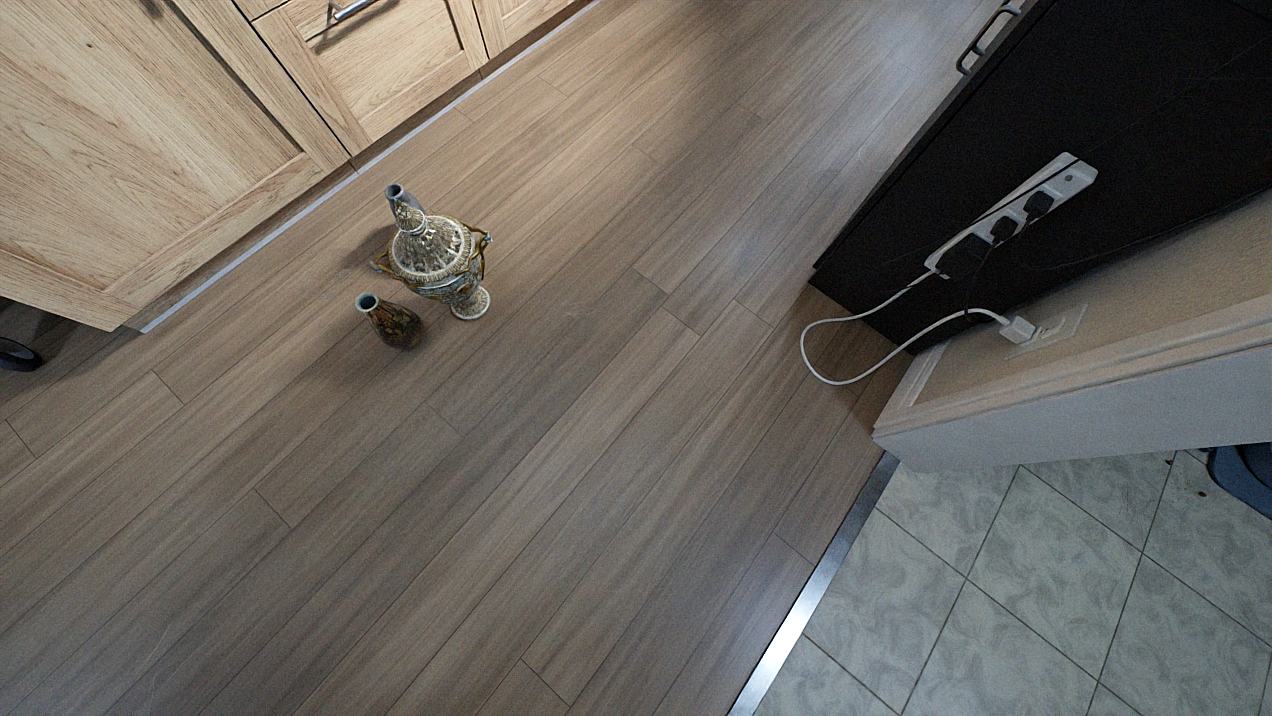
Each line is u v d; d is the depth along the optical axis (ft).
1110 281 2.010
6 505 2.633
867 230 2.760
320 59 2.698
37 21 1.783
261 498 2.742
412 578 2.649
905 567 2.847
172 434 2.834
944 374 2.838
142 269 2.623
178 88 2.264
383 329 2.813
